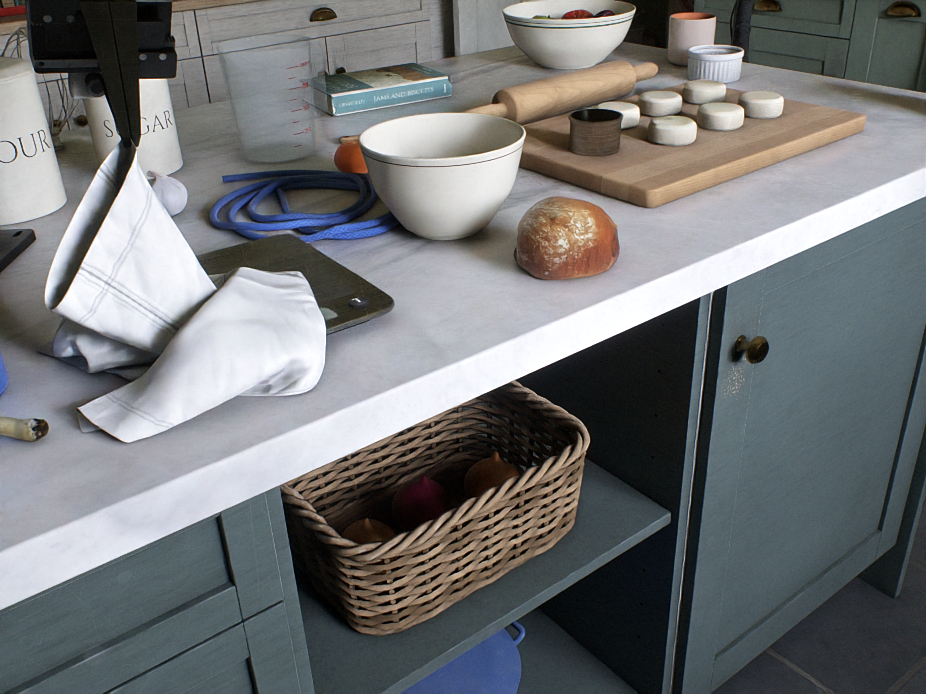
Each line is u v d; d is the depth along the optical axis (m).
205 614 0.709
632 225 0.951
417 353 0.725
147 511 0.583
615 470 1.233
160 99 1.122
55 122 2.653
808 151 1.152
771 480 1.258
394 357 0.721
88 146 1.292
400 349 0.732
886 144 1.166
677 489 1.144
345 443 0.667
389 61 3.317
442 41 3.945
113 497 0.575
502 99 1.271
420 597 0.990
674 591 1.225
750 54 2.989
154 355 0.699
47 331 0.783
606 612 1.364
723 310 1.015
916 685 1.525
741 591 1.330
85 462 0.609
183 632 0.702
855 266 1.182
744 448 1.175
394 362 0.714
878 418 1.411
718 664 1.355
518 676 1.261
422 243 0.928
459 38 3.764
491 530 1.013
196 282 0.687
